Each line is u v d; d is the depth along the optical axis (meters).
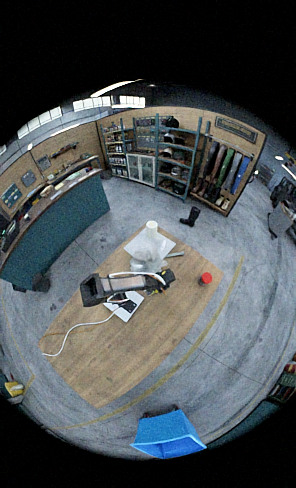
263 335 1.178
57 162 1.611
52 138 0.799
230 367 1.075
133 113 0.820
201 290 0.774
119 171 2.489
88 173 1.242
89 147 1.922
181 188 1.992
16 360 0.897
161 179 2.277
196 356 1.217
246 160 0.668
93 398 0.463
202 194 1.821
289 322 1.120
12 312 1.362
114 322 0.712
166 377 1.123
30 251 1.210
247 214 2.180
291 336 0.957
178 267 0.839
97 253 1.792
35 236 1.173
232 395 0.806
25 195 1.501
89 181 1.352
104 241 1.870
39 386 0.780
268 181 3.035
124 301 0.609
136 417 0.788
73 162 1.857
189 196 2.301
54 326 0.682
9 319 1.285
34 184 1.533
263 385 0.668
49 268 1.727
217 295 1.508
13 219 1.432
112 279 0.390
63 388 0.920
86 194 1.494
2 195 0.773
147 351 0.641
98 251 1.804
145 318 0.720
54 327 0.679
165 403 0.927
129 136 1.552
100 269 0.847
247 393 0.720
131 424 0.689
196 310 0.727
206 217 2.047
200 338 1.308
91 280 0.394
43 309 1.452
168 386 1.061
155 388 1.055
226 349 1.206
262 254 1.743
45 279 1.518
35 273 1.484
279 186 1.986
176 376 1.121
